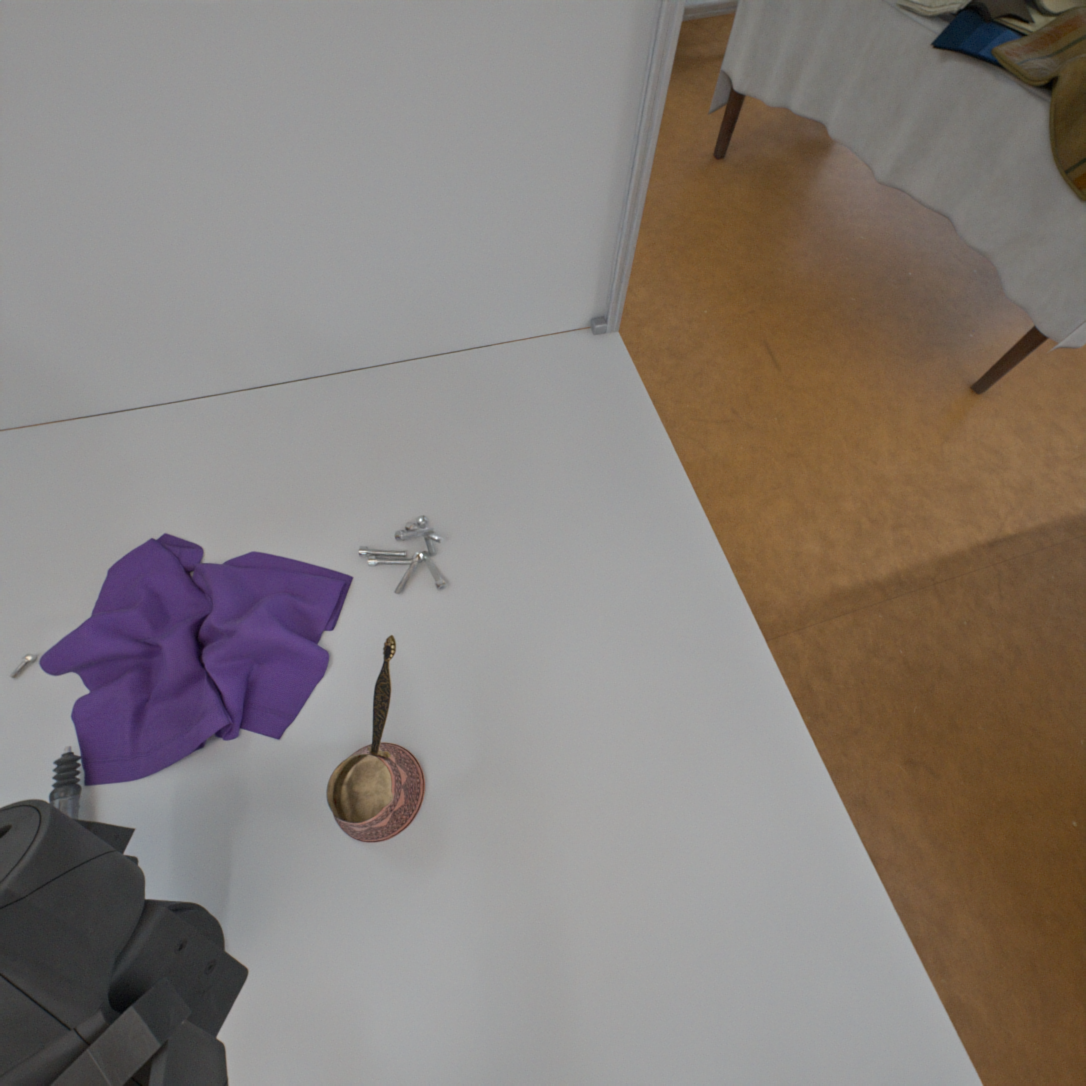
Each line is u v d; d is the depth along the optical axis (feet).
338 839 1.754
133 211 1.804
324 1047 1.538
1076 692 5.042
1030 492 5.993
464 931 1.660
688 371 6.587
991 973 4.100
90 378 2.277
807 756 1.918
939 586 5.458
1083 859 4.453
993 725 4.881
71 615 2.041
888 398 6.516
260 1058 1.525
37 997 0.653
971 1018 3.982
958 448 6.225
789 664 5.052
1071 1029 3.984
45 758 1.830
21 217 1.746
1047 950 4.179
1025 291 5.641
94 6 1.413
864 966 1.663
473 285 2.388
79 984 0.684
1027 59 5.024
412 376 2.607
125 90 1.556
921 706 4.928
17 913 0.658
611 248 2.419
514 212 2.152
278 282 2.134
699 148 8.631
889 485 5.970
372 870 1.720
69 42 1.454
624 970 1.633
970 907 4.272
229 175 1.786
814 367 6.693
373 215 2.013
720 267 7.433
